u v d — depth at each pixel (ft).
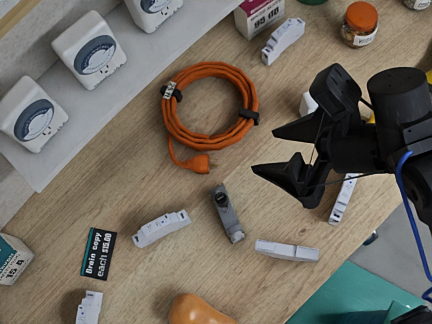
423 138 1.709
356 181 3.147
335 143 1.929
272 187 3.156
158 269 3.138
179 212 3.018
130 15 2.368
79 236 3.163
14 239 3.050
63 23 2.180
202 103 3.203
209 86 3.210
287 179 2.062
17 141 2.120
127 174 3.182
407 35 3.208
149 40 2.355
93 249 3.146
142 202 3.168
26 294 3.147
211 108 3.199
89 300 2.949
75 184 3.187
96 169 3.190
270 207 3.148
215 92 3.206
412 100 1.638
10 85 2.228
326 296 6.009
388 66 3.195
